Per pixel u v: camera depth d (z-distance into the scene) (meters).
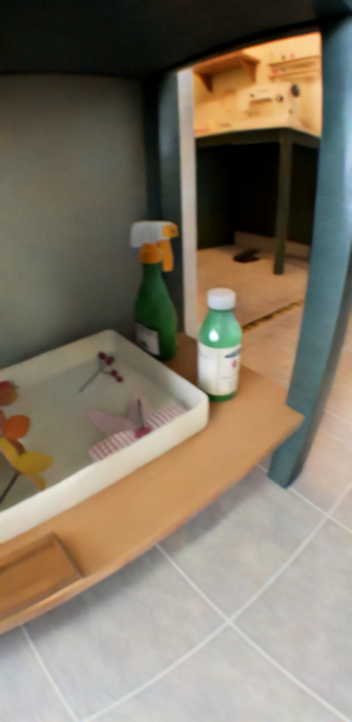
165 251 0.412
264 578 0.345
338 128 0.218
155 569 0.366
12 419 0.354
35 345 0.490
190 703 0.208
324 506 0.434
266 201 1.784
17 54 0.217
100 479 0.289
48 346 0.507
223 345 0.369
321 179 0.255
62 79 0.328
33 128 0.342
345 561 0.348
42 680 0.219
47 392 0.441
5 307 0.431
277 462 0.461
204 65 1.473
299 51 1.168
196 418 0.353
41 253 0.436
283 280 1.404
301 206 1.614
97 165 0.429
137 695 0.217
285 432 0.364
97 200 0.457
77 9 0.157
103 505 0.284
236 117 1.706
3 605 0.172
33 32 0.180
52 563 0.220
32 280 0.444
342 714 0.169
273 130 1.154
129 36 0.225
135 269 0.561
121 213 0.494
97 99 0.375
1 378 0.423
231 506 0.452
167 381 0.427
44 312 0.479
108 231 0.494
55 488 0.254
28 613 0.185
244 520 0.428
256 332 0.952
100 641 0.275
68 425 0.381
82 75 0.324
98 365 0.502
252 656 0.255
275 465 0.467
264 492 0.470
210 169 1.742
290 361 0.804
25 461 0.293
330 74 0.194
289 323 1.003
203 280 1.411
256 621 0.295
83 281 0.503
